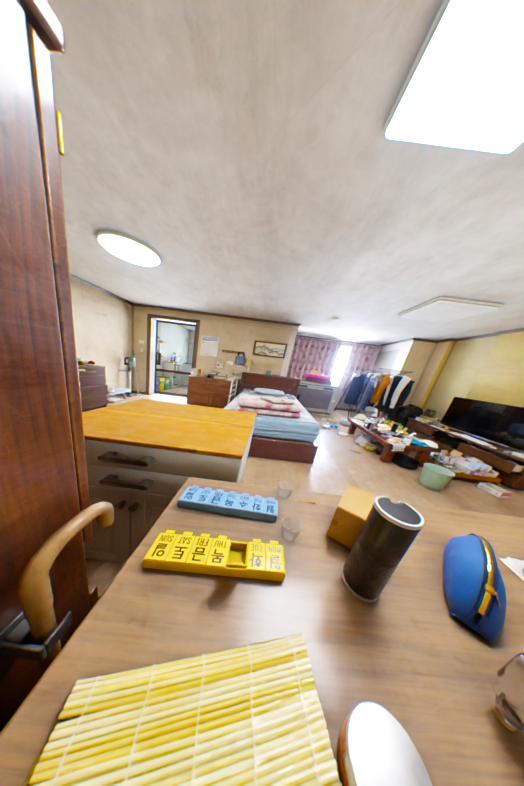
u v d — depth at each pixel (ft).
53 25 0.545
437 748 0.584
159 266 6.207
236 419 3.356
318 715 0.599
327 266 5.006
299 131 2.256
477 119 1.864
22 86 0.530
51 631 0.822
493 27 1.387
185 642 0.737
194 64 1.841
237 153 2.576
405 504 0.928
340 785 0.503
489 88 1.666
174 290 8.324
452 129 1.958
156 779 0.485
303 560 1.113
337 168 2.608
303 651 0.728
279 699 0.622
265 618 0.836
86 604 1.241
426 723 0.625
